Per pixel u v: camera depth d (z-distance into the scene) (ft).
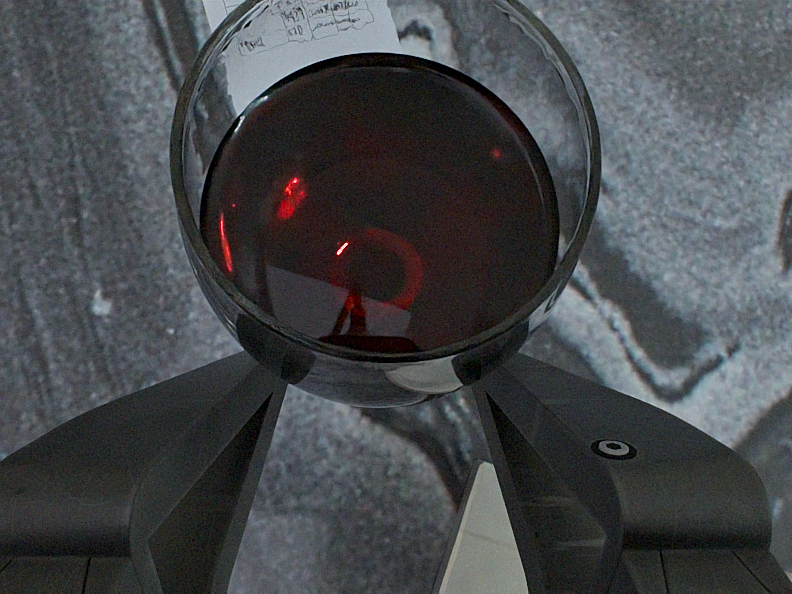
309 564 0.706
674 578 0.222
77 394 0.721
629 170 0.817
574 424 0.284
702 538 0.231
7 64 0.786
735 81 0.850
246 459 0.379
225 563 0.340
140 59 0.799
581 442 0.264
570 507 0.358
